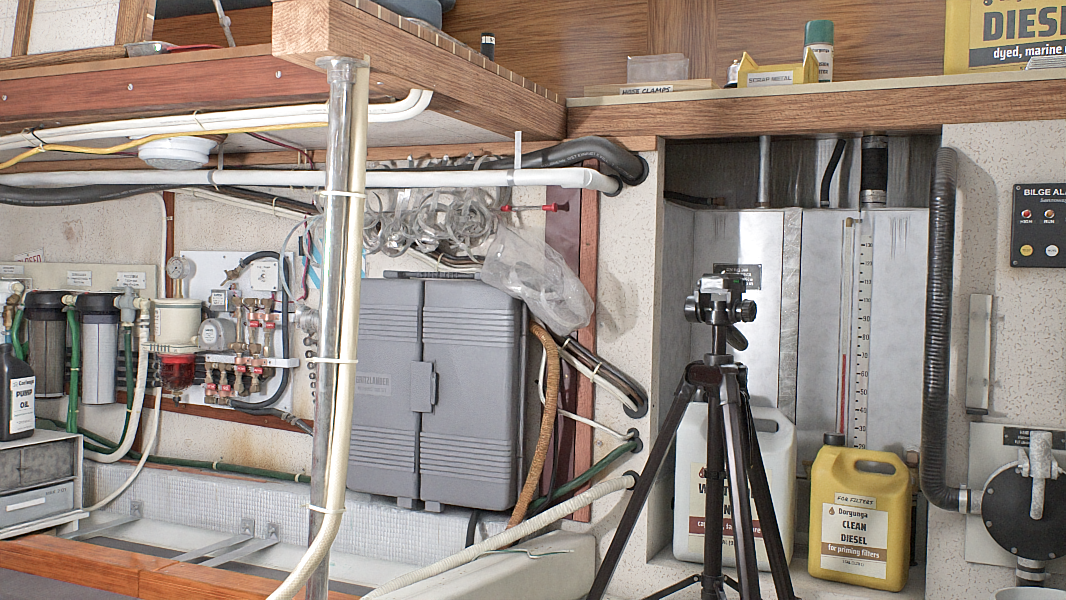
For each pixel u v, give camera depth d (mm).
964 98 1703
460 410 1991
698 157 2520
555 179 1835
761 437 1975
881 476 1863
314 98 1614
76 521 2300
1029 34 1896
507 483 1954
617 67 2611
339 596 1809
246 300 2338
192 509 2347
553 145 2025
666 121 1934
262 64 1611
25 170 2714
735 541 1384
